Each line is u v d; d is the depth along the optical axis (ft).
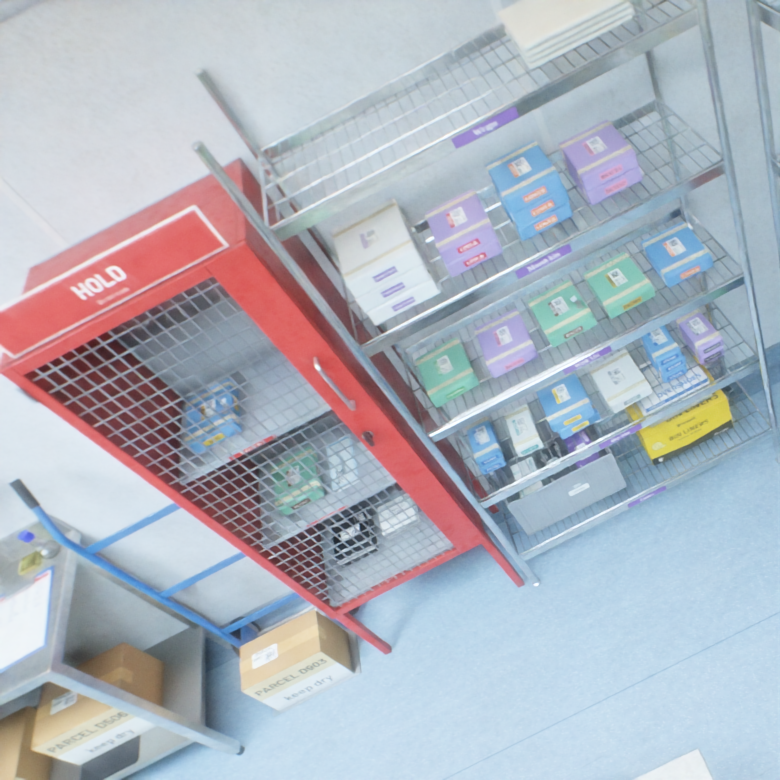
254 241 5.205
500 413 8.829
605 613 8.513
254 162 6.007
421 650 9.011
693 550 8.629
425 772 8.080
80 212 5.835
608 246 7.641
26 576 7.654
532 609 8.852
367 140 6.182
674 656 7.952
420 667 8.876
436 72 5.664
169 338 6.749
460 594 9.312
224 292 6.624
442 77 6.038
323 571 7.614
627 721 7.703
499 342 7.003
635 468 9.598
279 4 5.334
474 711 8.317
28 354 5.074
